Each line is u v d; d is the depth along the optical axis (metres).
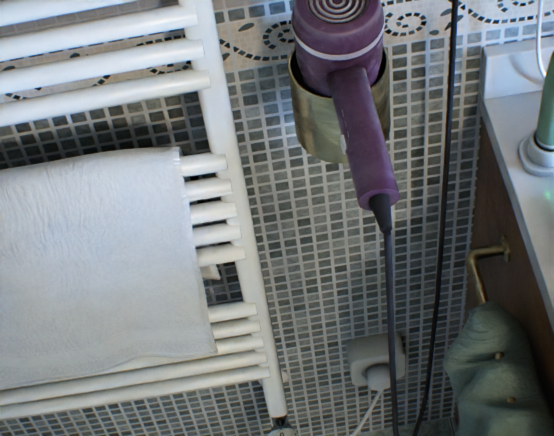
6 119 1.055
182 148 1.279
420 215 1.450
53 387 1.491
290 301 1.572
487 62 1.207
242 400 1.791
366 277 1.550
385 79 1.077
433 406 1.912
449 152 1.243
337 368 1.750
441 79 1.246
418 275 1.566
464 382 1.251
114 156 1.139
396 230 1.470
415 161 1.358
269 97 1.231
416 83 1.246
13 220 1.146
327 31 0.975
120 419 1.788
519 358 1.190
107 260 1.232
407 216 1.448
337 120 1.084
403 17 1.161
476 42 1.206
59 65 1.020
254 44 1.163
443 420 1.956
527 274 1.205
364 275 1.546
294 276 1.523
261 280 1.359
